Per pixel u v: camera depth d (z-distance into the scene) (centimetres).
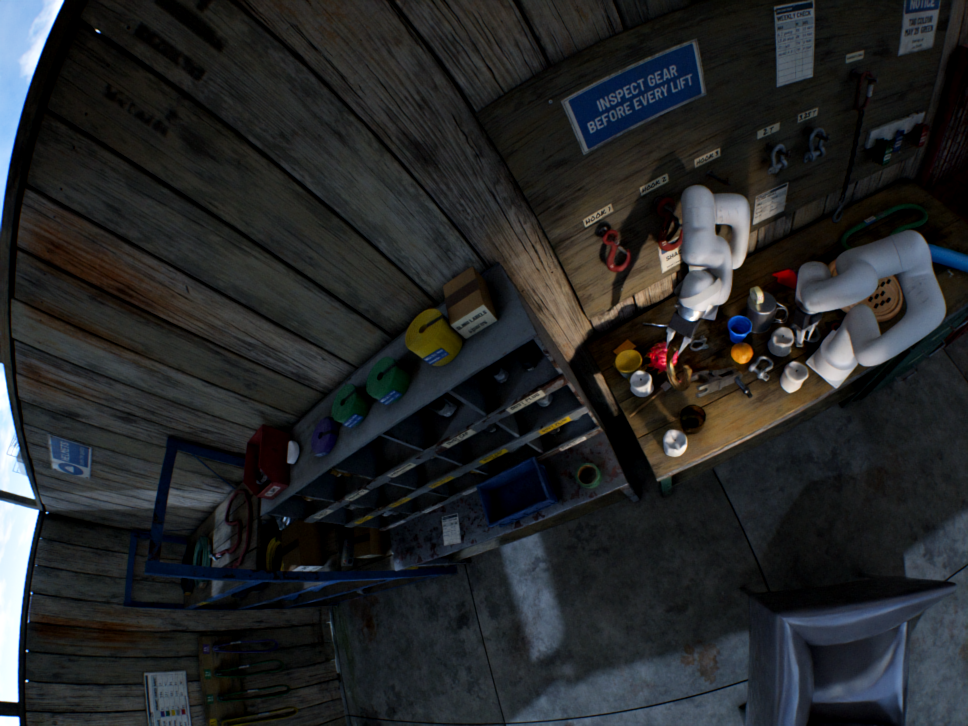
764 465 143.9
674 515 163.0
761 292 76.8
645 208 73.4
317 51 32.4
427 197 64.3
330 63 35.0
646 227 79.0
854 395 111.8
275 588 175.5
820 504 122.3
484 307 71.3
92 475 103.9
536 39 38.7
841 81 34.3
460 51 38.6
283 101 38.0
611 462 123.8
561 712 157.0
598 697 150.4
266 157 46.1
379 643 241.8
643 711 135.7
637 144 57.4
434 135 52.4
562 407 112.3
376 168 55.5
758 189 68.9
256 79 32.6
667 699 132.2
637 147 58.0
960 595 63.3
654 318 110.5
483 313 72.9
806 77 36.6
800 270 51.5
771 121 49.6
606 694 149.0
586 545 184.0
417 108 46.8
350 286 79.3
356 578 153.4
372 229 67.5
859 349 51.5
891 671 56.2
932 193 55.9
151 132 30.9
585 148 57.5
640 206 72.7
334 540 154.7
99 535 141.1
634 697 141.1
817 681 72.1
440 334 73.2
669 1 29.6
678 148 58.4
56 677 77.2
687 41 35.4
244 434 118.5
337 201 59.2
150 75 22.5
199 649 166.5
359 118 49.9
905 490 96.4
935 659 61.7
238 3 21.8
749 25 29.3
